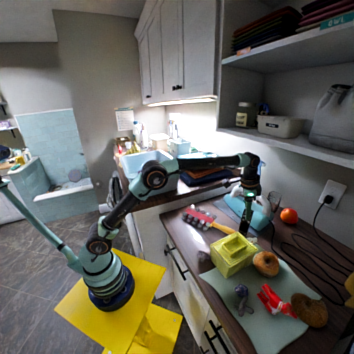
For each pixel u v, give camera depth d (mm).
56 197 1868
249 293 397
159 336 883
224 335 414
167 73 984
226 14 474
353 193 466
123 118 1787
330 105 332
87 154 1765
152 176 344
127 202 371
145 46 1254
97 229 396
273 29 355
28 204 1728
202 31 574
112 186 1529
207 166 399
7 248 1485
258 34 397
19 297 1043
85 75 1420
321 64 441
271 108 688
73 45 1260
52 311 983
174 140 1176
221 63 552
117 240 1696
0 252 1427
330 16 250
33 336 827
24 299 1034
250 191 469
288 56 408
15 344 772
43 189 2068
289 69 546
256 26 400
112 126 1769
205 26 549
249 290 404
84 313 448
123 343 381
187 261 510
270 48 369
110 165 1954
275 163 754
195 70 694
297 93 561
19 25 1187
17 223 1883
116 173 1763
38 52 1609
